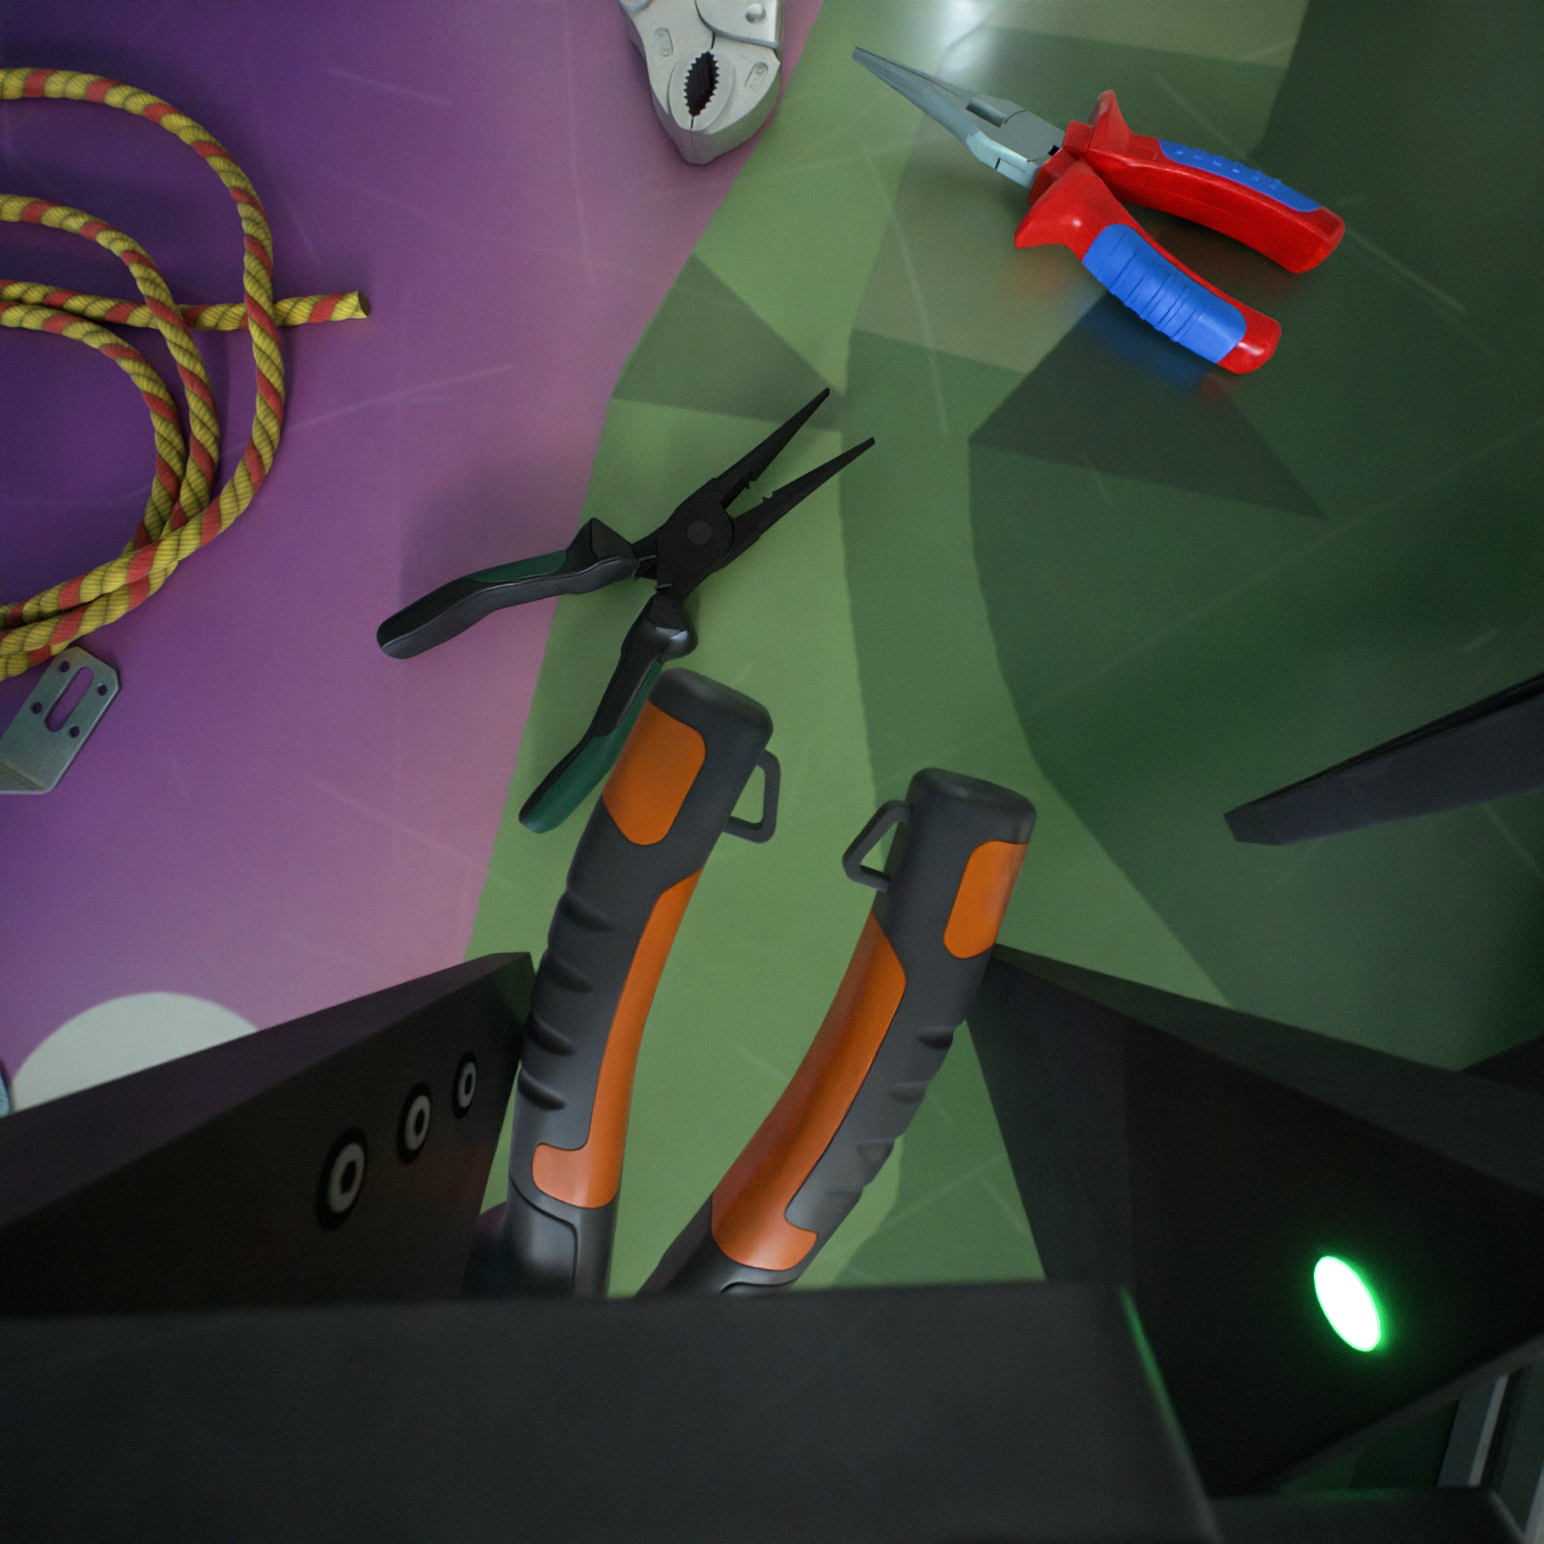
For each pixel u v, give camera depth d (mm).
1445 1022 260
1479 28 287
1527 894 262
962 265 288
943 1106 265
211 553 292
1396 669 270
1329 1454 51
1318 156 285
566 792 257
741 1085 268
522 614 285
